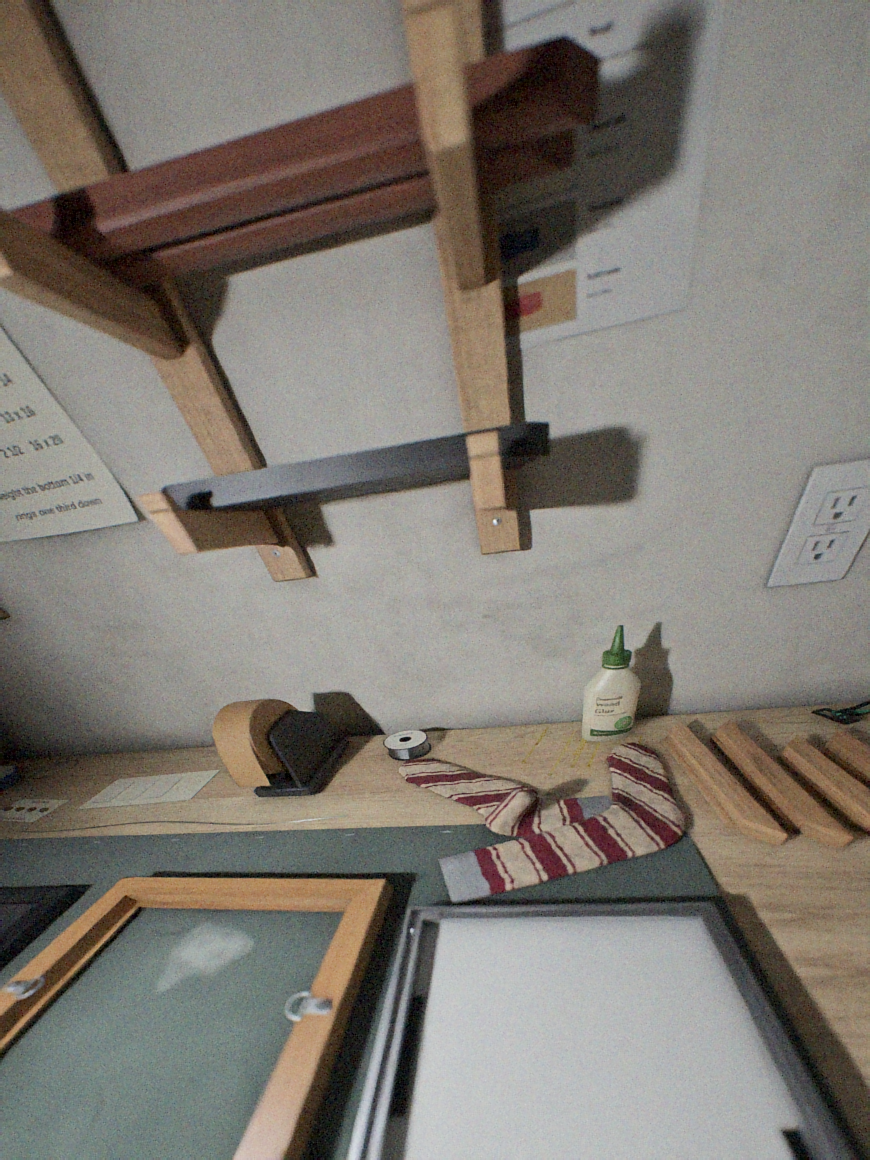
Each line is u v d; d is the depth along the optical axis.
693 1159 0.164
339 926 0.271
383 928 0.287
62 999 0.271
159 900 0.328
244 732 0.375
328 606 0.435
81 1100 0.217
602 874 0.304
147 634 0.475
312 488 0.266
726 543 0.365
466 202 0.178
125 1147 0.197
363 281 0.257
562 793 0.400
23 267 0.184
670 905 0.255
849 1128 0.171
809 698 0.498
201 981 0.269
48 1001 0.266
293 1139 0.180
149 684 0.537
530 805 0.347
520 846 0.331
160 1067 0.227
